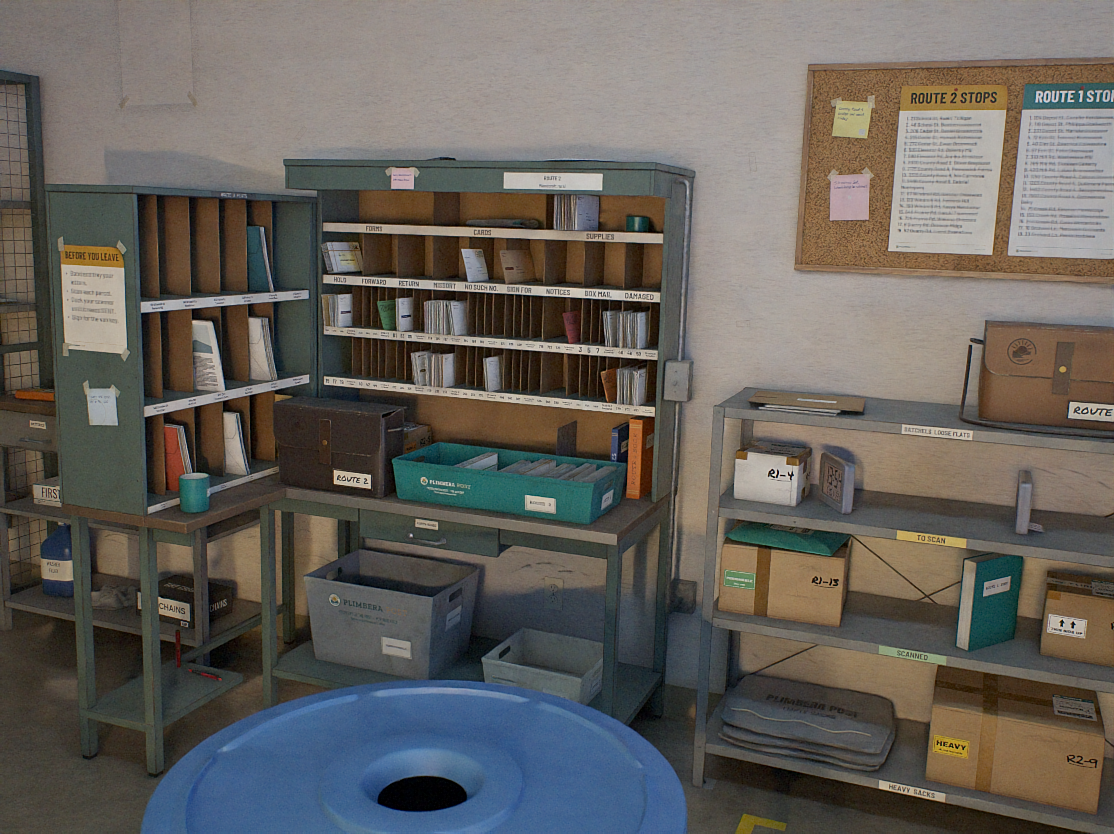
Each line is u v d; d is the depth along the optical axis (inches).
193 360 124.36
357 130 146.18
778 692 129.45
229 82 152.67
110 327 112.71
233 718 136.07
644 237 123.58
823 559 116.67
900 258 122.15
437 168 124.36
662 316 123.87
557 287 128.43
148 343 118.43
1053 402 109.05
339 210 142.51
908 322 123.35
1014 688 118.33
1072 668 108.09
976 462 122.81
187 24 153.88
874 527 111.32
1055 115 114.25
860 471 127.80
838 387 127.33
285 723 62.34
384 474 125.52
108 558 174.36
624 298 125.53
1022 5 114.44
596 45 132.20
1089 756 108.49
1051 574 115.18
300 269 139.40
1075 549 105.21
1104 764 119.74
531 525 117.57
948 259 120.28
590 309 131.77
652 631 140.73
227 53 152.10
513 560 146.84
